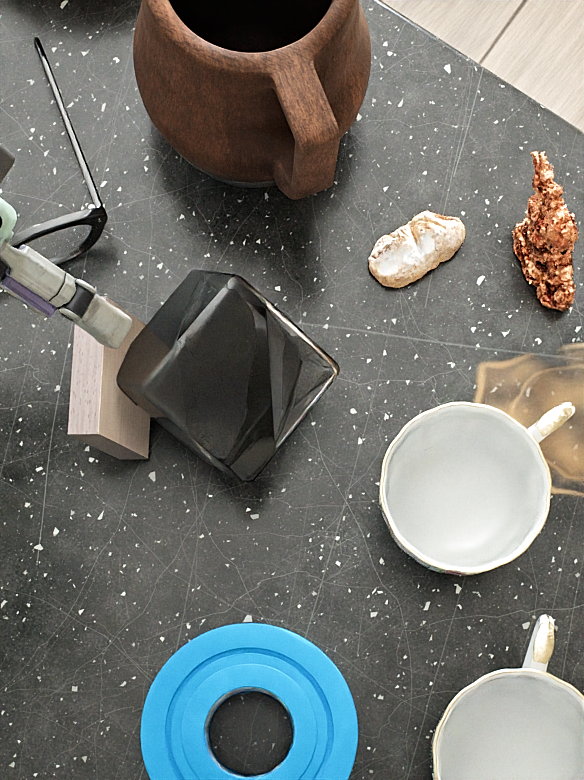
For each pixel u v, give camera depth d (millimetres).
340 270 950
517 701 885
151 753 809
